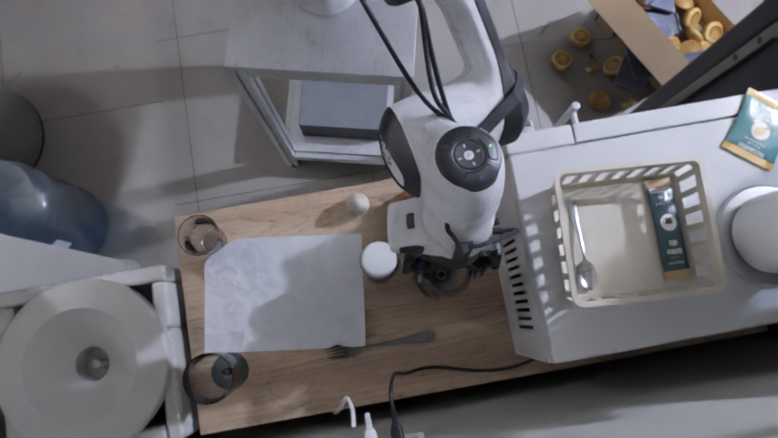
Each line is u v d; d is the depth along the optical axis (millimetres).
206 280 1112
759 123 885
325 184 2024
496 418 929
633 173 880
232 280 1113
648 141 888
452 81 699
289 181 2026
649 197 863
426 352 1092
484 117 677
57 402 1028
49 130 2057
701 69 1250
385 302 1107
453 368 1082
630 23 1721
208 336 1097
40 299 1044
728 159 883
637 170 881
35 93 2079
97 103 2073
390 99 1917
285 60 1215
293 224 1132
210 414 1075
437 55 2100
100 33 2115
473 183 601
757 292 851
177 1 2135
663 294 782
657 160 811
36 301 1044
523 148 888
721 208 867
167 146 2047
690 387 897
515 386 1214
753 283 850
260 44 1220
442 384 1083
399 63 620
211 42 2109
